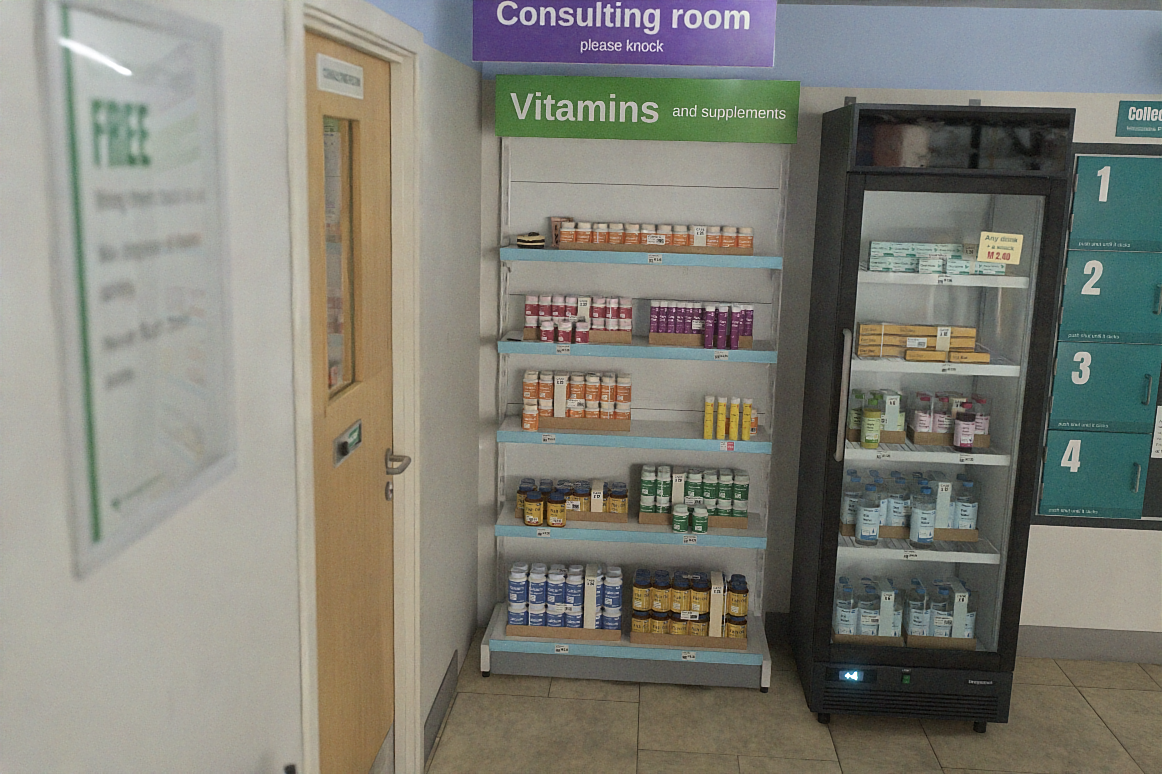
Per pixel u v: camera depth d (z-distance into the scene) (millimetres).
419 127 2858
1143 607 4131
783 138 3646
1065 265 3906
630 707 3721
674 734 3552
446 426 3498
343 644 2585
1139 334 3919
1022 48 3786
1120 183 3826
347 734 2653
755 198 3894
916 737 3574
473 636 4243
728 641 3833
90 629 1281
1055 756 3479
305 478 2016
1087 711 3778
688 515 3854
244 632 1781
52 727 1206
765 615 4233
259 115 1757
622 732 3556
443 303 3367
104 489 1293
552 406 3913
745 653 3792
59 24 1140
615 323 3822
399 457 2937
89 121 1226
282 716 1989
